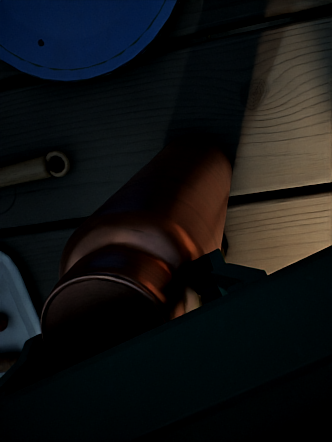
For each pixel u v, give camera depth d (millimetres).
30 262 469
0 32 362
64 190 429
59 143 412
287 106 361
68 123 403
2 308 495
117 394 104
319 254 114
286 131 369
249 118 371
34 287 480
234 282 141
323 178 378
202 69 363
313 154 372
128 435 91
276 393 85
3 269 466
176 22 353
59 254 458
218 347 101
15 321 498
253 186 392
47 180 429
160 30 332
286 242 406
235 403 88
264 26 996
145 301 142
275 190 419
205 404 88
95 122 398
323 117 359
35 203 441
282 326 97
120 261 150
